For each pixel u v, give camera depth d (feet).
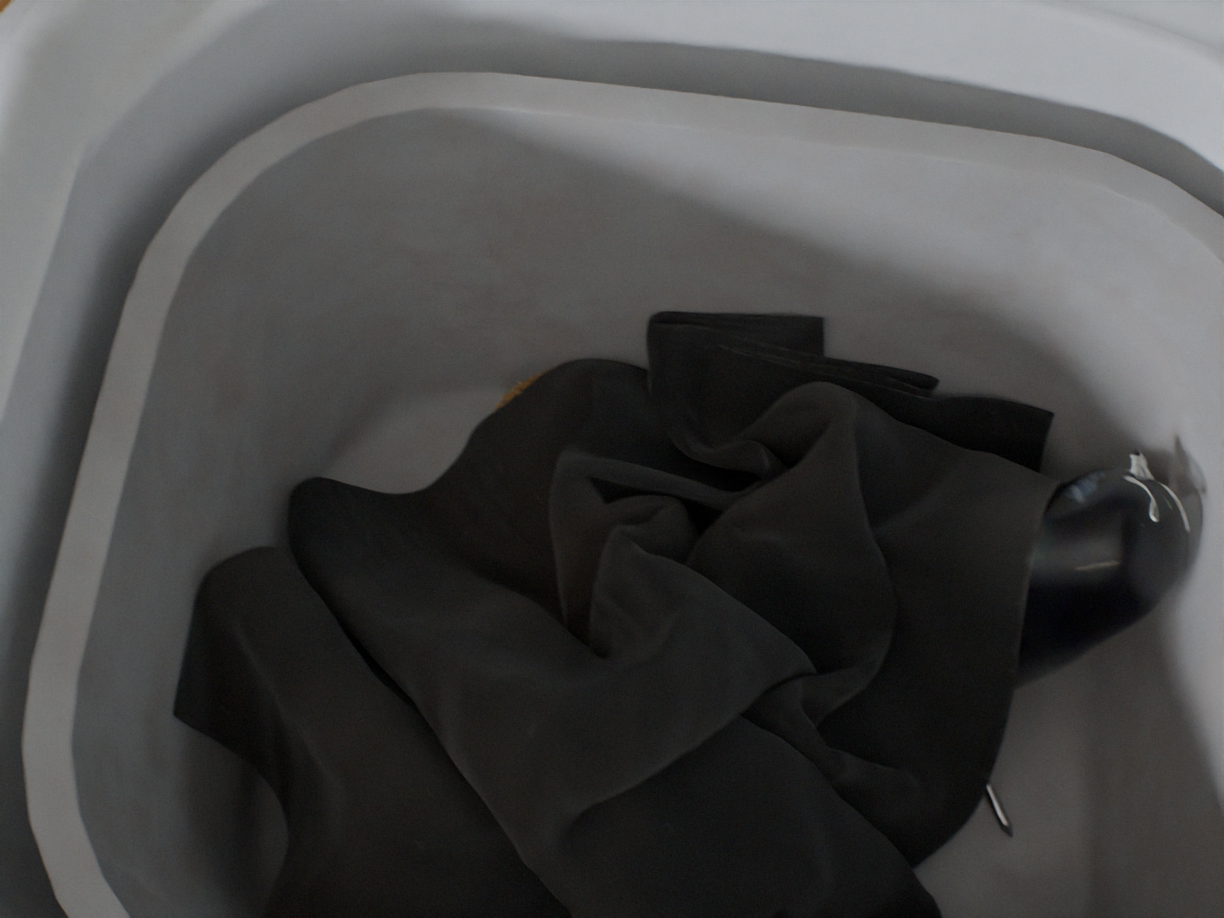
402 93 1.468
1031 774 1.726
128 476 1.310
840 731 1.608
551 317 1.760
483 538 1.776
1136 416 1.647
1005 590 1.529
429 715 1.415
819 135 1.461
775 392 1.803
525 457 1.728
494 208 1.599
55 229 1.295
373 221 1.586
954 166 1.463
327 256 1.590
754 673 1.449
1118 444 1.696
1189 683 1.517
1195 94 1.446
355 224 1.577
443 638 1.460
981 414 1.792
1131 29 1.426
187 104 1.427
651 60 1.580
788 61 1.563
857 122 1.469
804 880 1.433
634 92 1.475
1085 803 1.706
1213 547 1.514
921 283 1.629
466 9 1.510
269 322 1.581
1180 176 1.535
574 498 1.597
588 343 1.798
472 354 1.838
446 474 1.814
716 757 1.466
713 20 1.522
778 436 1.687
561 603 1.633
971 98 1.560
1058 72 1.495
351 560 1.644
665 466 1.741
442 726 1.394
